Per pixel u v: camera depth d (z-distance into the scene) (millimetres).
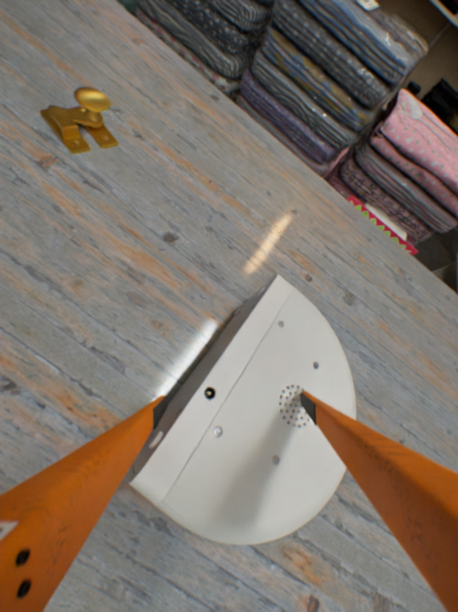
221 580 178
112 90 326
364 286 371
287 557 199
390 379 318
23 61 288
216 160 352
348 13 476
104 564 159
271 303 192
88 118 274
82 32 347
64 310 206
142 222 267
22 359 183
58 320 201
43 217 229
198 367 212
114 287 229
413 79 2012
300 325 195
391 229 684
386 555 230
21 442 166
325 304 325
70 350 197
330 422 118
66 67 311
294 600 190
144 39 398
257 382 163
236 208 330
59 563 63
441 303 435
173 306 244
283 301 198
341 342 310
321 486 153
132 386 204
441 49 1842
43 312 200
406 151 559
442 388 350
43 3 340
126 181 279
